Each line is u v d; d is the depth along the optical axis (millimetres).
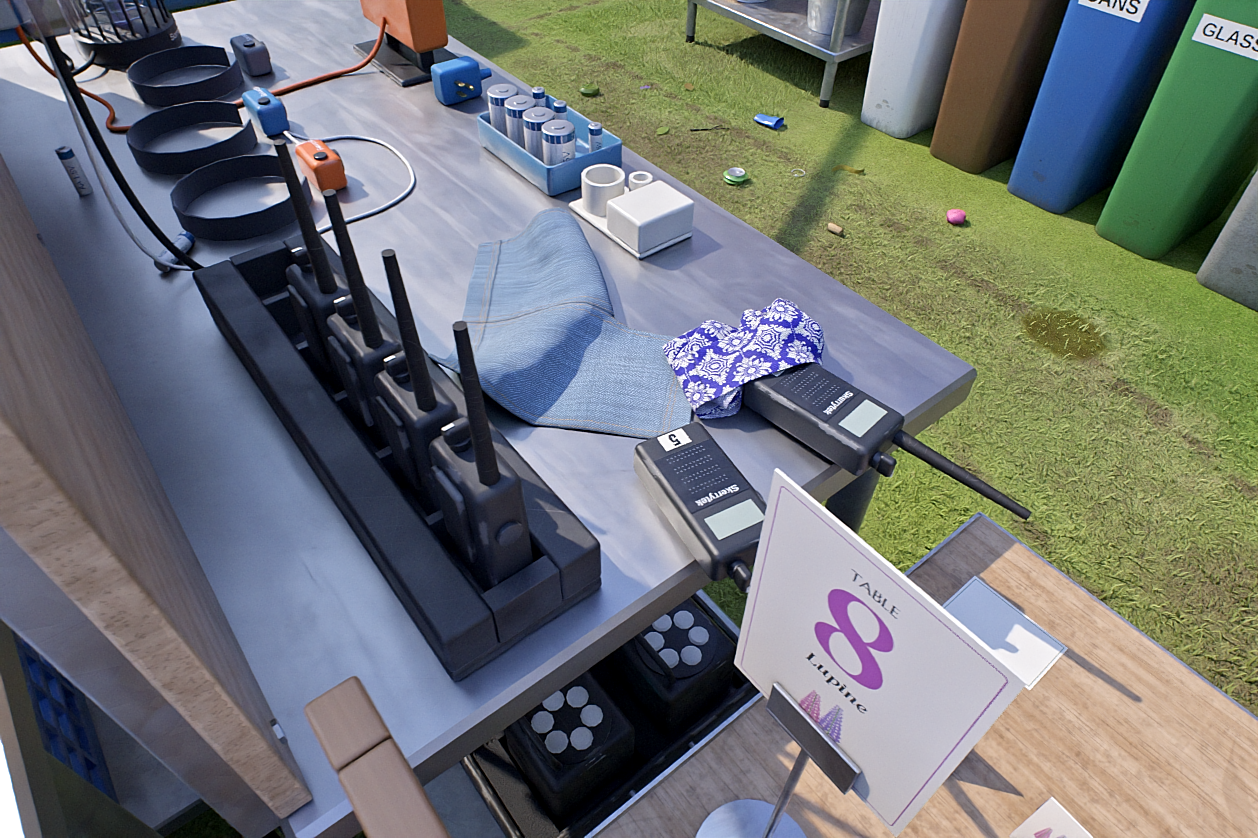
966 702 250
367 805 193
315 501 555
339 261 668
